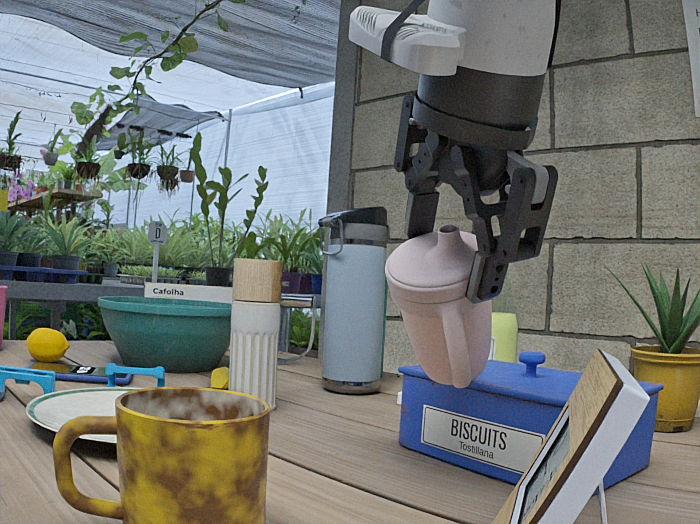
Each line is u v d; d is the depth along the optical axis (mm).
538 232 326
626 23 1097
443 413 477
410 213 421
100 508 270
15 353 813
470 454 449
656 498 364
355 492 394
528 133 316
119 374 708
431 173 395
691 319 560
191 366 825
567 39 1197
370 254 764
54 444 263
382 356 904
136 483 262
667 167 1036
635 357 593
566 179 1192
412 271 392
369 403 713
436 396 486
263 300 624
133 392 311
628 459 411
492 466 430
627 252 1088
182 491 258
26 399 547
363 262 760
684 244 1005
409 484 414
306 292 3273
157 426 258
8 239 1984
